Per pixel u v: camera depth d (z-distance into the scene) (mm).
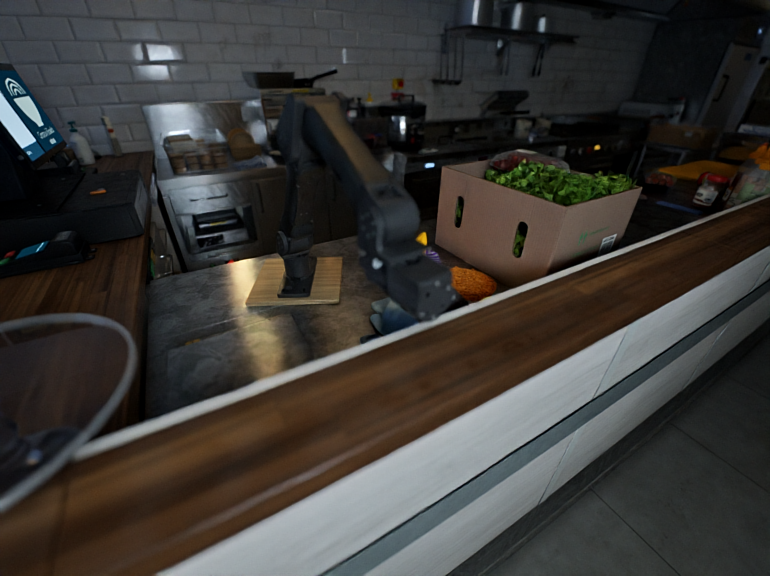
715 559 1096
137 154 1953
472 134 2752
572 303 514
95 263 837
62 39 1659
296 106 478
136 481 285
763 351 1950
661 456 1408
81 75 1752
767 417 1566
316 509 364
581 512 1226
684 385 1266
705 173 1601
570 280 571
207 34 1927
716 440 1468
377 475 395
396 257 416
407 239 463
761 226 790
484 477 574
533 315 488
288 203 674
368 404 355
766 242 753
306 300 773
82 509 265
